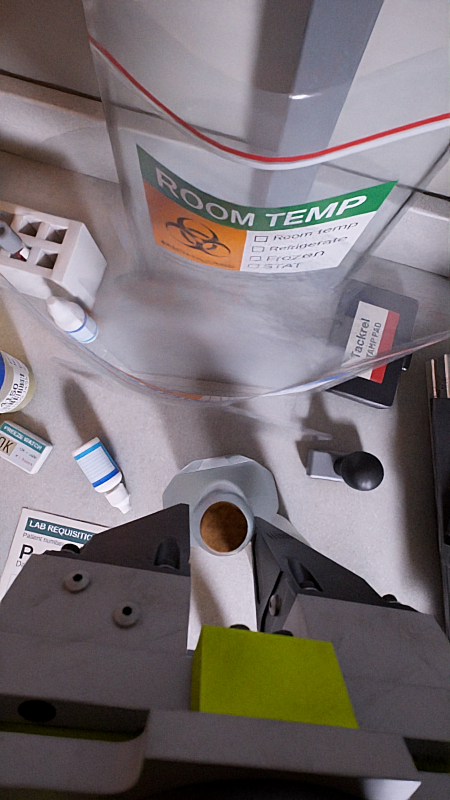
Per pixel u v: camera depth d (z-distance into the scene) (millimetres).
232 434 315
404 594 304
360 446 318
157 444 312
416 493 315
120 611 76
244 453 314
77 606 76
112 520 302
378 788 53
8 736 54
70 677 63
